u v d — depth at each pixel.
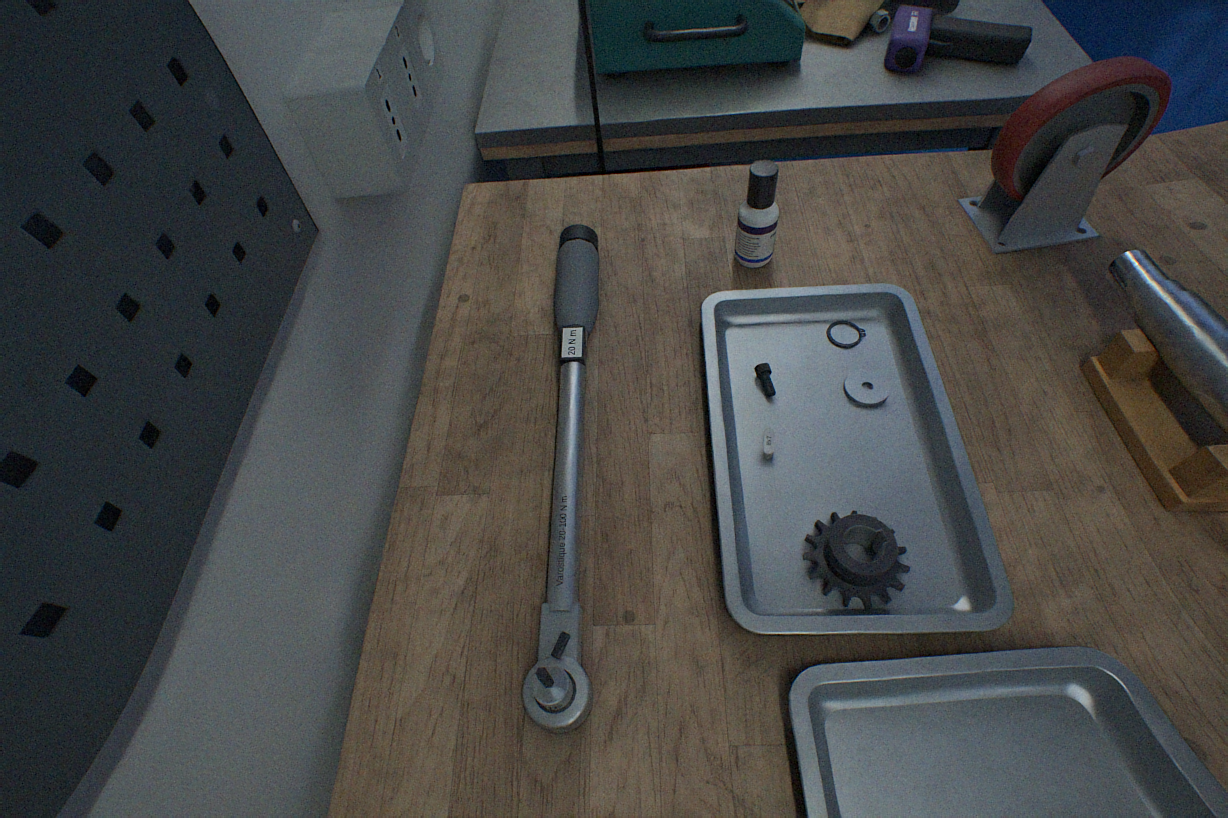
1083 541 0.444
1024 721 0.381
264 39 0.392
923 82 0.788
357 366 0.500
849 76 0.807
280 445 0.394
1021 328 0.557
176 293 0.290
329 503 0.449
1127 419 0.479
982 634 0.414
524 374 0.571
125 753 0.274
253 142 0.353
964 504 0.445
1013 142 0.547
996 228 0.625
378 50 0.433
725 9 0.762
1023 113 0.540
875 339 0.558
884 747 0.379
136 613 0.260
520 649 0.433
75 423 0.237
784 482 0.486
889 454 0.493
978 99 0.761
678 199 0.695
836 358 0.550
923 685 0.389
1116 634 0.408
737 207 0.680
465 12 0.851
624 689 0.413
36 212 0.247
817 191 0.684
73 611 0.235
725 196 0.692
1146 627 0.410
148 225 0.275
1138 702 0.365
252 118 0.352
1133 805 0.359
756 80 0.818
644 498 0.490
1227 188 0.634
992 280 0.592
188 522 0.291
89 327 0.245
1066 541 0.445
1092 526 0.450
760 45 0.797
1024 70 0.787
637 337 0.586
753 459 0.499
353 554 0.480
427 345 0.654
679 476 0.499
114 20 0.271
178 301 0.291
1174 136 0.687
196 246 0.305
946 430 0.476
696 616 0.436
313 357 0.437
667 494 0.491
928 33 0.780
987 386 0.525
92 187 0.250
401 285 0.595
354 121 0.424
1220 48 2.308
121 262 0.260
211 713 0.320
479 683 0.422
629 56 0.809
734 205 0.682
